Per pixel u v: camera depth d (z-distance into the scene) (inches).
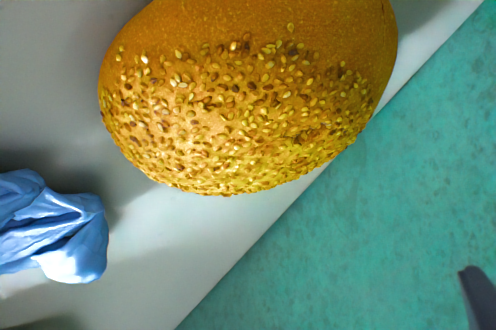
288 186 12.26
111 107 8.19
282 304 13.29
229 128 7.85
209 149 8.05
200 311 15.51
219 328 14.92
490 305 4.42
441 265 10.43
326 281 12.35
